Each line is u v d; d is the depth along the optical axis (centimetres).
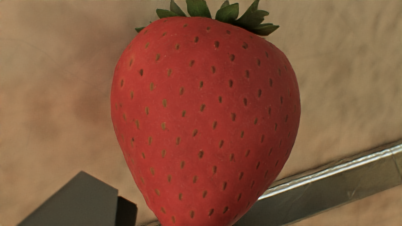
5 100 13.9
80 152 14.9
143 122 13.2
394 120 18.8
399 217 19.9
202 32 13.4
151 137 13.2
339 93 17.7
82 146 14.9
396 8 17.8
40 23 13.8
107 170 15.3
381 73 18.2
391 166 18.8
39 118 14.3
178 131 13.0
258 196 13.7
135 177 13.6
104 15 14.4
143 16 14.8
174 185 13.1
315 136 17.7
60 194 8.0
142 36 13.7
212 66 13.2
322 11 16.8
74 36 14.2
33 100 14.1
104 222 7.9
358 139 18.4
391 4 17.7
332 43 17.2
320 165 18.0
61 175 14.8
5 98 13.9
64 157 14.8
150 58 13.4
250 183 13.4
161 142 13.1
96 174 15.2
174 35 13.4
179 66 13.2
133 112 13.3
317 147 17.8
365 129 18.4
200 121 13.0
